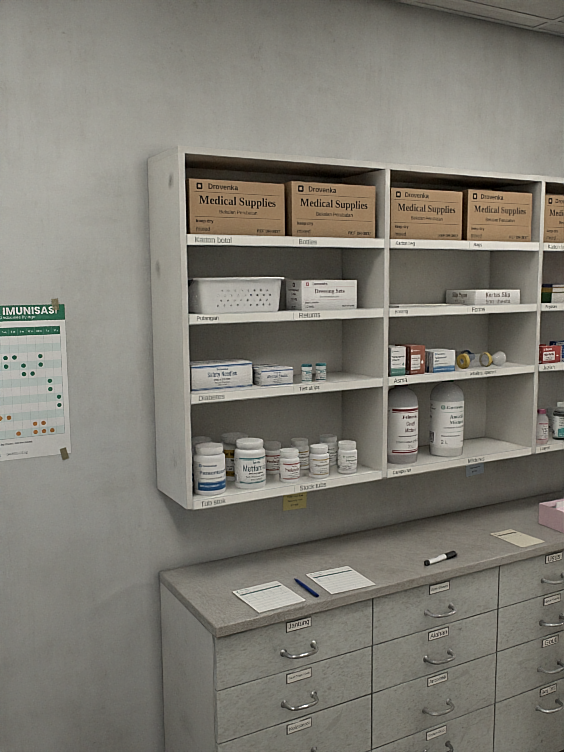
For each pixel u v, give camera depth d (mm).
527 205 2580
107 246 2121
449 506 2862
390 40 2499
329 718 2162
